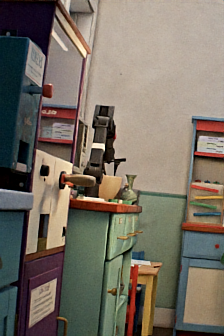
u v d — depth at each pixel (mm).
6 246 999
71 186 1713
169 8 4318
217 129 3968
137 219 2821
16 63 1282
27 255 1442
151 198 4144
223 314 3571
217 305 3581
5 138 1261
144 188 4156
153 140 4197
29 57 1308
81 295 1942
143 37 4301
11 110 1269
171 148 4182
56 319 1817
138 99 4242
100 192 2470
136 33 4308
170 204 4131
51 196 1653
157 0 4332
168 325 4004
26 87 1312
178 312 3583
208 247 3623
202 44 4267
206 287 3600
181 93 4229
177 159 4169
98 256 1956
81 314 1933
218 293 3590
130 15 4329
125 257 2924
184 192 4136
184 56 4263
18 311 1384
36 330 1552
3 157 1256
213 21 4285
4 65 1283
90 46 4149
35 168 1453
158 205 4135
